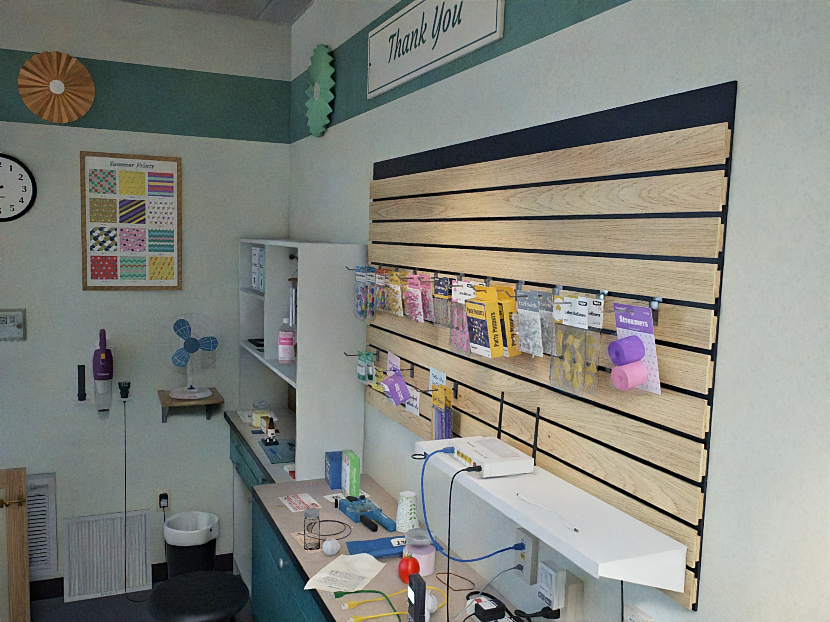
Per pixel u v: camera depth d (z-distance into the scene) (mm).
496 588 1924
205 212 3711
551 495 1499
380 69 2597
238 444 3606
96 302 3554
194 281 3727
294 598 2216
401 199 2415
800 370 1084
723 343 1216
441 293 2017
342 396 2798
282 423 3601
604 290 1463
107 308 3577
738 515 1193
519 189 1748
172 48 3563
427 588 1913
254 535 3274
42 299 3459
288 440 3295
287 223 3884
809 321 1069
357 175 2877
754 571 1166
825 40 1039
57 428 3547
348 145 2972
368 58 2707
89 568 3633
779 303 1115
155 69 3543
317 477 2794
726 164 1193
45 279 3454
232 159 3735
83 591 3627
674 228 1284
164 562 3825
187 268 3706
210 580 2460
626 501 1412
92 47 3425
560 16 1622
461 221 2026
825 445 1049
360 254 2763
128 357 3641
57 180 3428
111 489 3679
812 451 1068
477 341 1738
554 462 1632
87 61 3423
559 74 1628
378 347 2670
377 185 2616
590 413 1511
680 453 1280
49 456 3547
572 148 1553
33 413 3498
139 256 3601
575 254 1570
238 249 3797
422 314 2132
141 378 3677
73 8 3376
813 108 1058
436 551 2139
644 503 1385
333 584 1917
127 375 3649
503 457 1632
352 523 2328
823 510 1053
